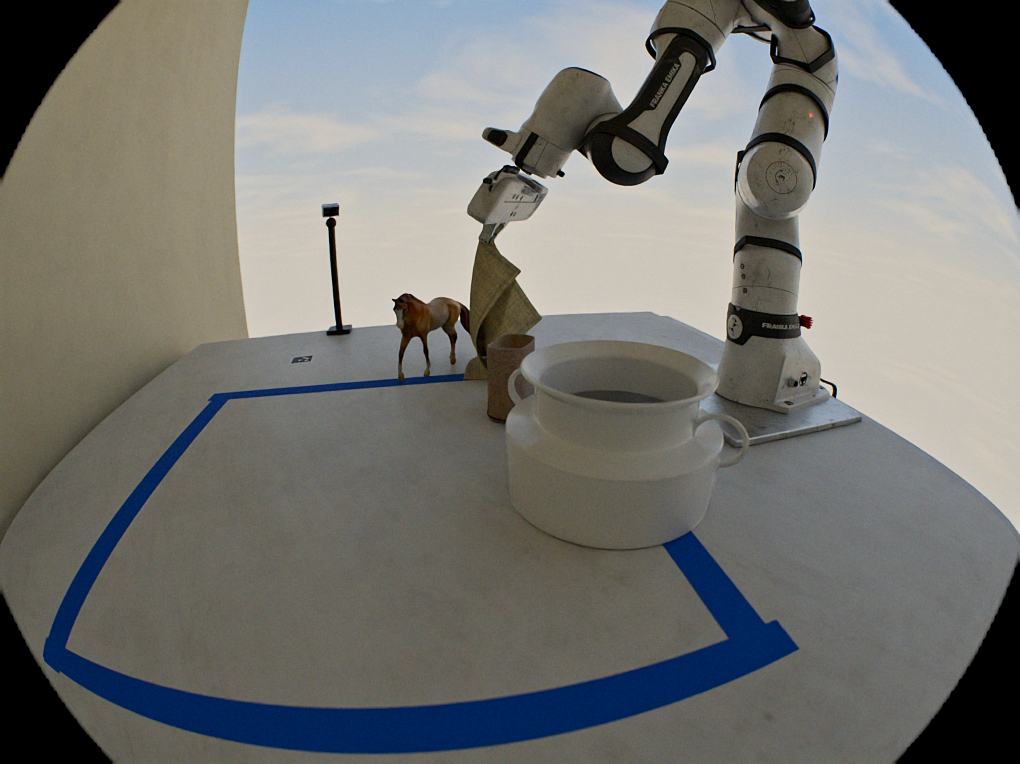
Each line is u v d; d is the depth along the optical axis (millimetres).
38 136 307
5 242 312
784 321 596
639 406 351
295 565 361
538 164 628
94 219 615
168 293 995
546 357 490
